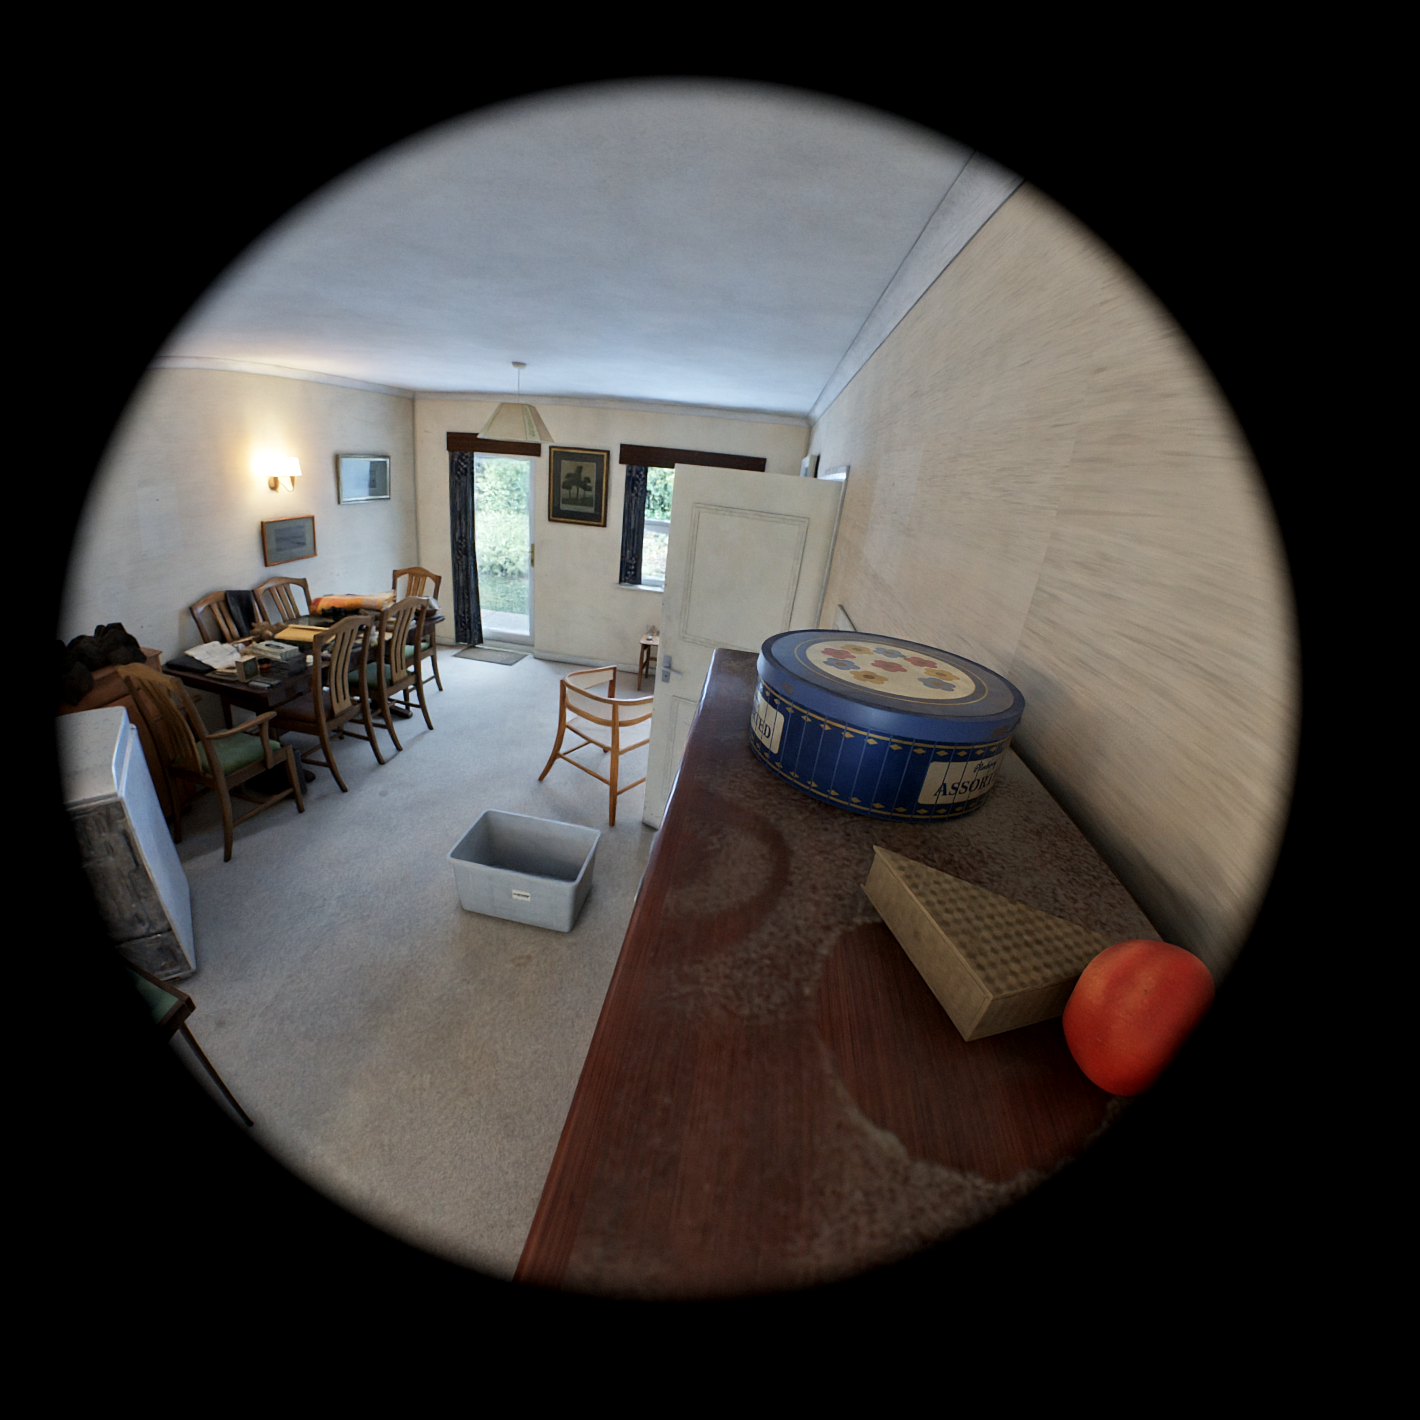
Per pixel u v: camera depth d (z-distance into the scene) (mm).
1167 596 356
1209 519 314
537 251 1298
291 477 3481
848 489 1987
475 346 2592
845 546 1877
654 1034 216
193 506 2877
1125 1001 180
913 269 1121
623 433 4643
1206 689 308
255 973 1909
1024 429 617
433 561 5353
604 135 740
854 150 707
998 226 705
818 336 1879
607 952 2281
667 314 1819
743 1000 236
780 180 848
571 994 2067
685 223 1078
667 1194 159
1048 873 337
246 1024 1700
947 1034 224
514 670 5189
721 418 4481
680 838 341
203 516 2963
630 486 4816
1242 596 281
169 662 2706
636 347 2401
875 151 697
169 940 1713
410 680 3734
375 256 1316
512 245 1260
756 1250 143
